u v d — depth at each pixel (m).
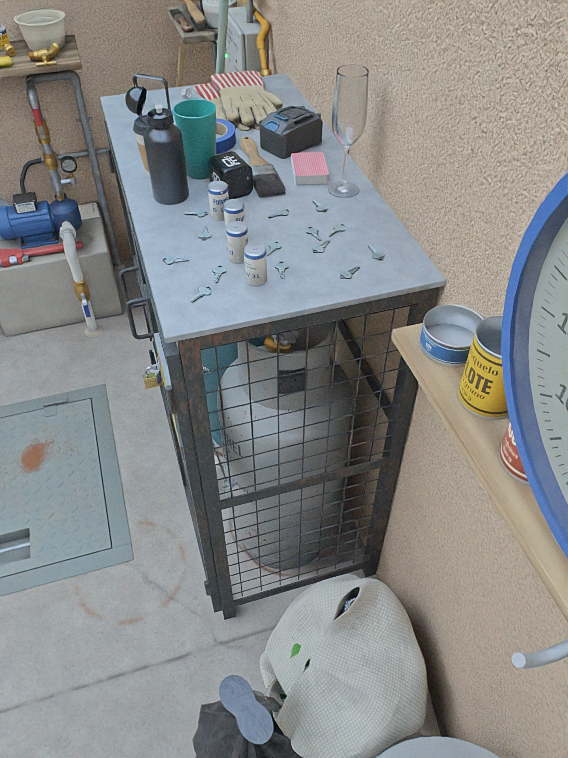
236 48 1.690
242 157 1.290
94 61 2.168
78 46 2.122
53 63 1.910
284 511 1.512
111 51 2.163
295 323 1.000
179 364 0.993
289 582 1.751
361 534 1.832
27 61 1.937
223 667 1.598
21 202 2.208
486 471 0.768
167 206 1.166
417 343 0.919
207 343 0.974
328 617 1.339
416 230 1.084
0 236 2.252
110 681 1.576
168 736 1.493
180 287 1.007
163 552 1.813
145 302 1.471
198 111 1.199
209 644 1.637
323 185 1.216
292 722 1.301
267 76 1.563
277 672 1.400
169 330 0.939
